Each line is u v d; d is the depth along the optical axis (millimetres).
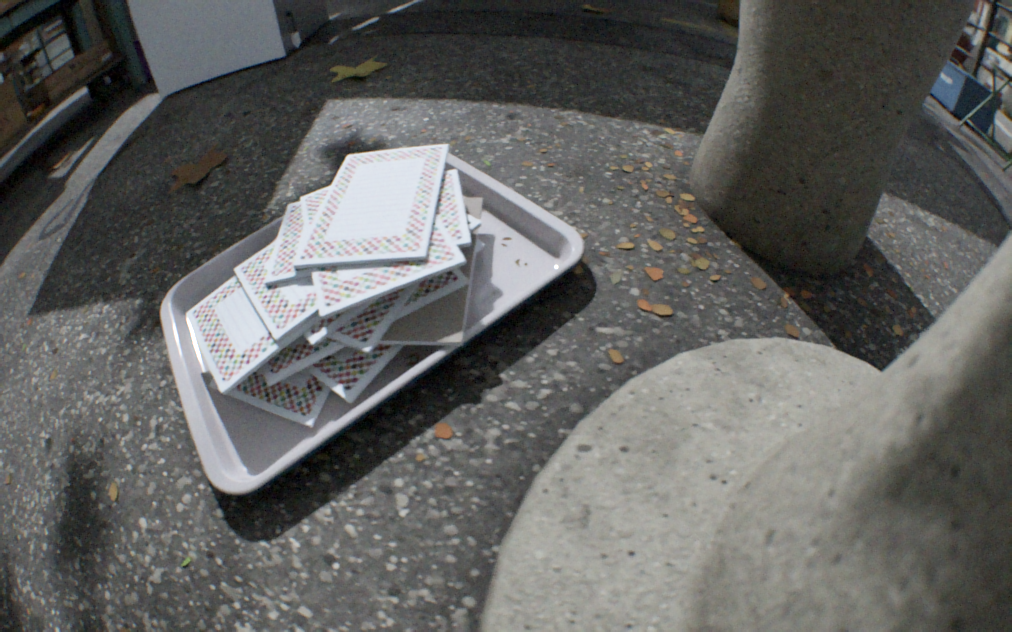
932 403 82
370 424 359
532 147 649
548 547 240
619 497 250
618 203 552
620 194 566
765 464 223
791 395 281
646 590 201
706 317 427
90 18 1378
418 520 305
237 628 231
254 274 406
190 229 557
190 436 341
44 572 205
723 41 1233
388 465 335
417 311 397
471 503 315
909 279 463
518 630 207
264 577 264
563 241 471
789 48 323
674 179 593
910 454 83
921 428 83
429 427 357
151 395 368
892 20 214
